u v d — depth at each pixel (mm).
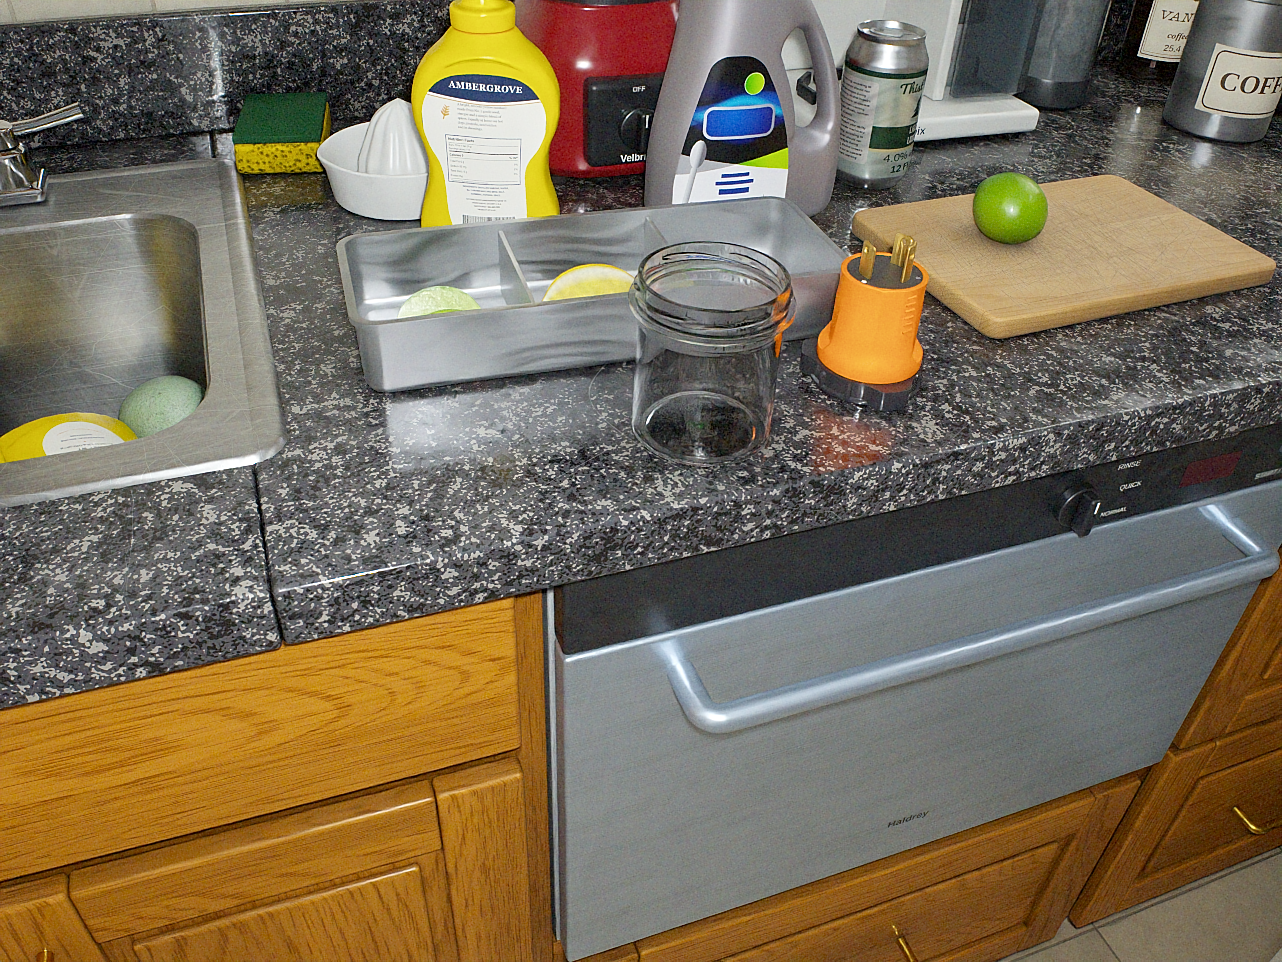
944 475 602
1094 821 1044
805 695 634
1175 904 1376
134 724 529
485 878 722
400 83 959
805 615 665
